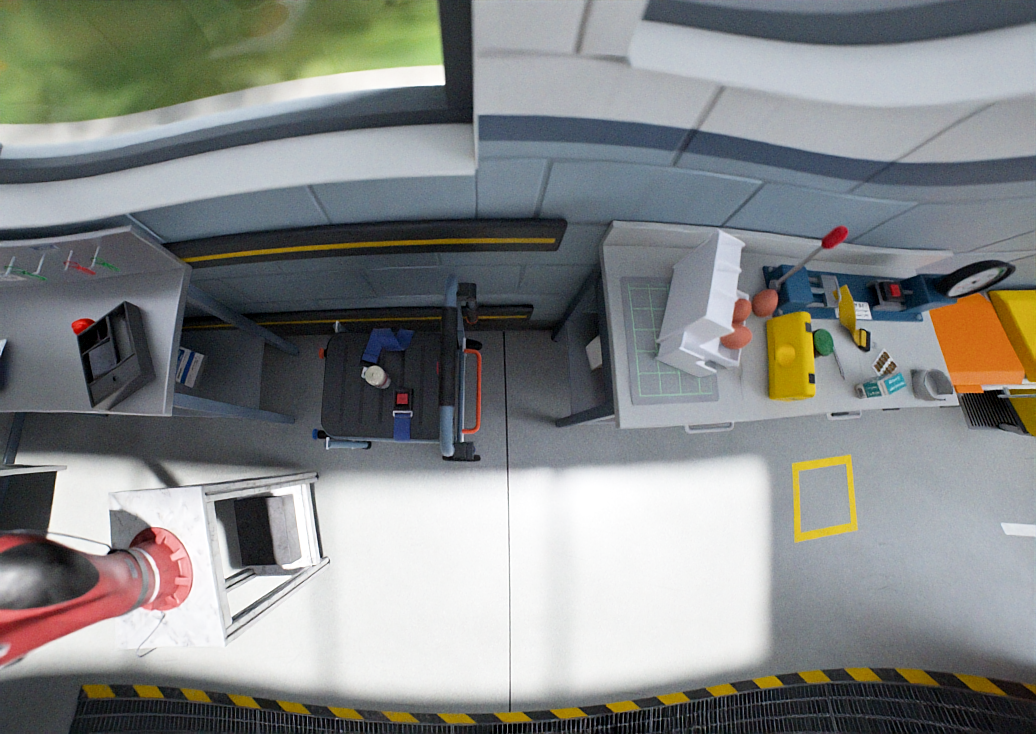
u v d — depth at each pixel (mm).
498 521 1610
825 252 899
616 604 1528
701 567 1552
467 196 796
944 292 798
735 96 487
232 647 1475
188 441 1674
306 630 1503
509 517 1613
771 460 1646
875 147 544
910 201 684
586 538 1592
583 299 1246
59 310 909
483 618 1524
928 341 903
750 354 895
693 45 458
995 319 1064
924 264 921
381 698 1440
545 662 1478
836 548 1544
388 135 707
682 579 1544
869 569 1518
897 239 834
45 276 876
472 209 844
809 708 1405
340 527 1603
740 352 848
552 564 1571
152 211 735
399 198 794
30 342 889
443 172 689
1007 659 1444
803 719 1393
